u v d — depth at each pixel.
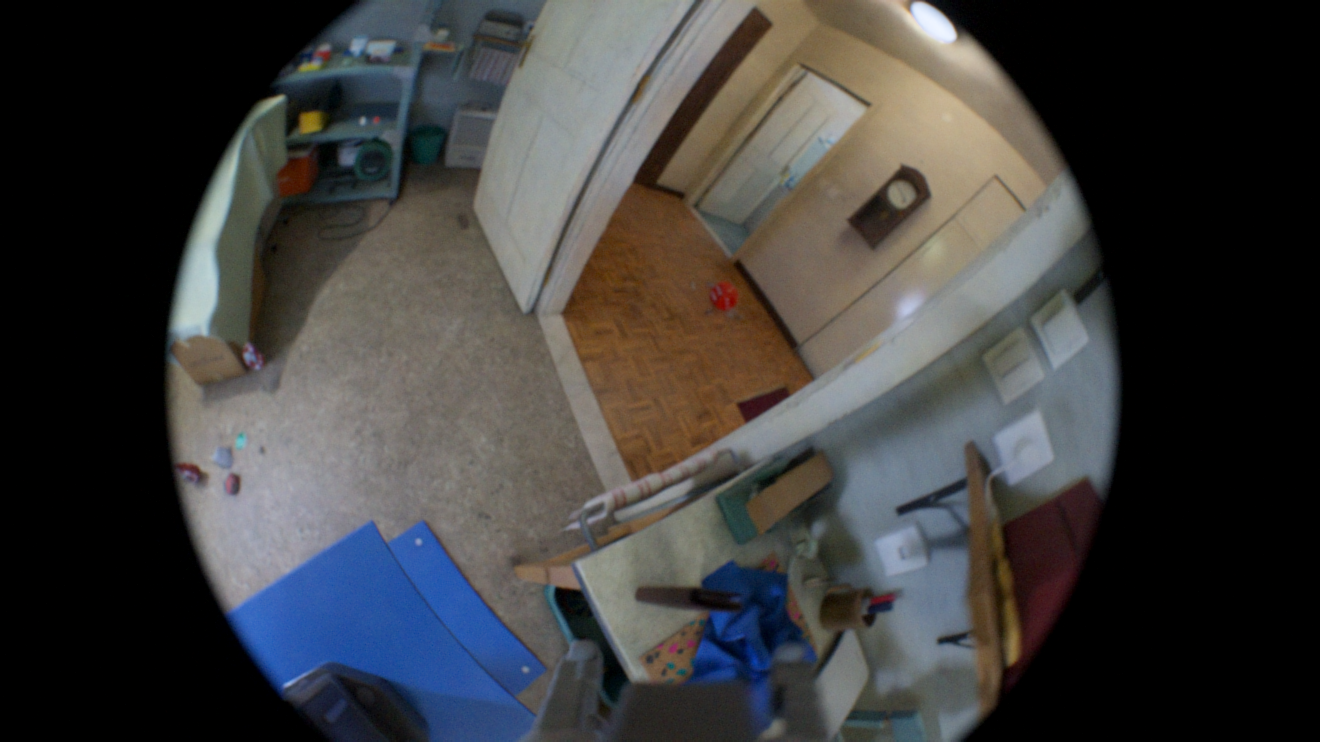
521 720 0.286
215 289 0.354
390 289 1.098
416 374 1.014
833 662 0.382
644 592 0.327
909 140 1.414
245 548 0.377
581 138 0.831
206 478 0.348
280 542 0.479
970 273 0.287
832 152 1.923
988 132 0.885
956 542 0.326
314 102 0.703
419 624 0.305
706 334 2.049
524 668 0.687
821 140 3.009
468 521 0.877
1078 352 0.158
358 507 0.699
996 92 0.531
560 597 0.871
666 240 2.501
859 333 2.159
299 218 0.923
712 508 0.466
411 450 0.885
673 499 0.862
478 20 0.968
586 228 1.101
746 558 0.446
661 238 2.477
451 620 0.676
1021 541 0.172
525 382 1.242
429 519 0.813
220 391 0.482
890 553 0.401
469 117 1.438
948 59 0.665
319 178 1.021
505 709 0.288
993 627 0.087
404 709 0.200
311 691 0.102
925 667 0.320
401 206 1.328
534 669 0.705
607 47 0.640
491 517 0.923
